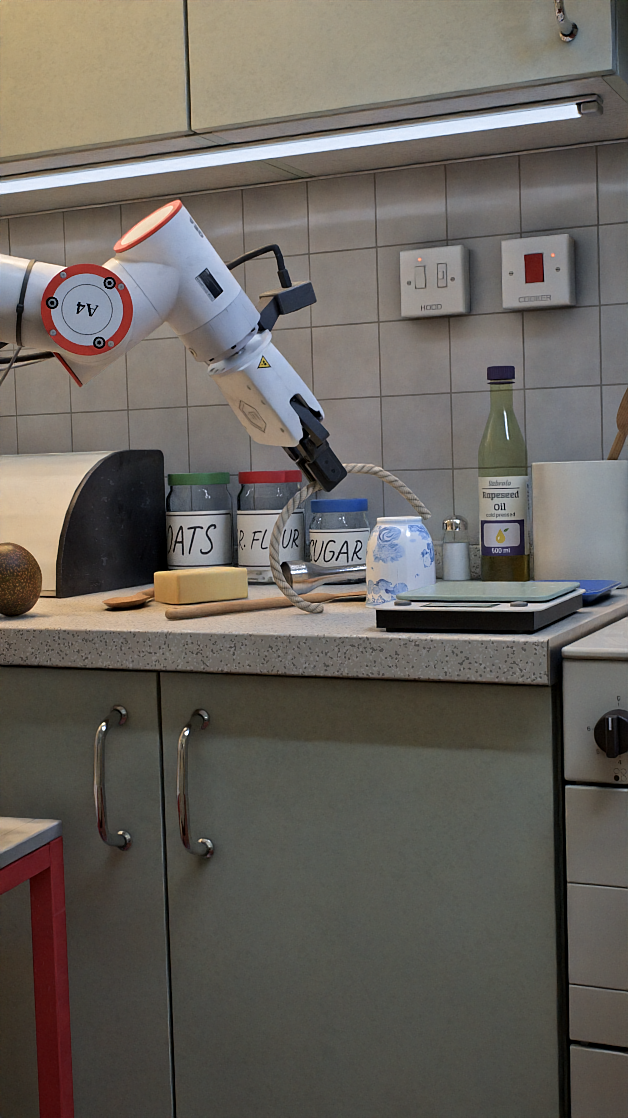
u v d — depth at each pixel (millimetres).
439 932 1306
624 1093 1230
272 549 1467
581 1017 1242
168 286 1358
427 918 1310
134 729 1431
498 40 1514
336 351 1955
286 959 1375
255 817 1379
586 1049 1242
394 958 1327
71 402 2141
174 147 1753
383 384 1929
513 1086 1285
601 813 1223
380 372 1929
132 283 1350
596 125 1703
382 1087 1340
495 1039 1290
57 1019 1418
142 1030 1450
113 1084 1470
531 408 1845
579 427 1820
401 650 1282
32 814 1491
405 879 1317
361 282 1933
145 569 1957
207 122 1666
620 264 1785
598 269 1797
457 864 1294
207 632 1366
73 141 1745
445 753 1292
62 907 1429
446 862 1299
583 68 1478
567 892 1240
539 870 1262
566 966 1283
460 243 1870
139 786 1433
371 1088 1345
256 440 1496
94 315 1241
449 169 1870
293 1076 1380
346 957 1348
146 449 2092
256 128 1668
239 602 1530
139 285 1351
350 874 1340
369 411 1940
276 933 1378
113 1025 1465
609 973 1229
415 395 1910
